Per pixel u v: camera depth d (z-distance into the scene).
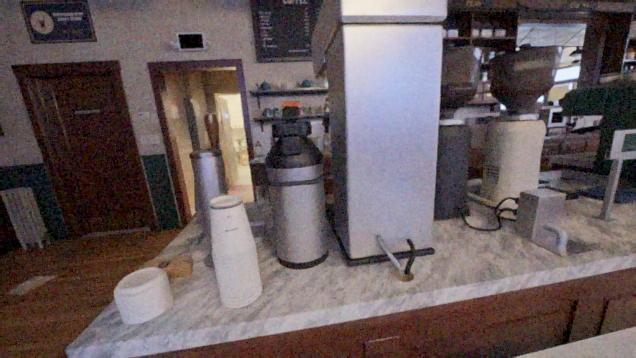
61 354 1.418
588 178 1.215
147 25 2.712
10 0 2.471
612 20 3.473
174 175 3.114
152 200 3.149
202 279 0.589
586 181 1.167
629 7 3.236
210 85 4.908
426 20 0.489
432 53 0.506
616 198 0.871
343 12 0.459
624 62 3.518
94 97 2.895
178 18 2.742
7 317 1.747
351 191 0.551
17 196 2.731
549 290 0.556
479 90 3.175
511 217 0.822
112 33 2.678
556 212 0.650
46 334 1.572
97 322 0.468
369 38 0.481
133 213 3.263
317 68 0.794
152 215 3.182
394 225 0.588
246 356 0.485
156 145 3.016
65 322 1.671
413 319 0.528
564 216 0.801
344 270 0.589
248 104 3.068
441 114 0.807
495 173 0.892
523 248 0.630
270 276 0.584
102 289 2.023
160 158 3.047
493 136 0.885
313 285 0.541
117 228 3.276
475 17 3.130
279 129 0.547
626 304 0.640
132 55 2.756
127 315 0.455
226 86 4.957
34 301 1.912
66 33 2.611
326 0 0.552
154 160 3.042
